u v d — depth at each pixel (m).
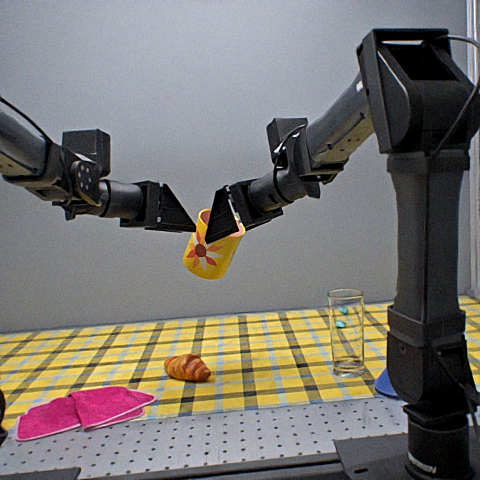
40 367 1.061
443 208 0.491
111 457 0.698
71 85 1.289
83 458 0.699
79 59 1.285
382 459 0.556
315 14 1.326
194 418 0.797
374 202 1.392
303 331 1.197
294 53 1.331
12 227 1.313
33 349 1.182
